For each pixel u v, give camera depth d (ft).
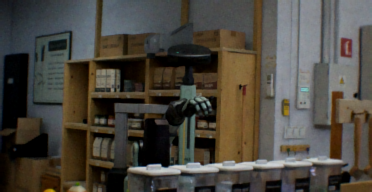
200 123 14.426
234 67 14.128
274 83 14.264
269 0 14.479
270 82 14.247
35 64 24.108
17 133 22.320
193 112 7.576
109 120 17.538
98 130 17.901
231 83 14.070
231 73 14.069
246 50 14.307
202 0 16.392
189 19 16.790
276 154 14.243
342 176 8.209
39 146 21.815
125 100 18.809
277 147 14.263
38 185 20.754
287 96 14.473
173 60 10.108
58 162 21.204
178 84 15.180
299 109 14.747
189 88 10.211
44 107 23.484
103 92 17.748
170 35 15.688
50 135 23.004
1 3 25.912
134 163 9.804
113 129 17.257
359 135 7.461
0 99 25.953
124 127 10.580
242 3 15.193
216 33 14.297
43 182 20.504
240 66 14.247
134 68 18.495
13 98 24.944
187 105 7.392
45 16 23.751
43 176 20.457
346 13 15.945
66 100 19.595
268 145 14.334
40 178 20.800
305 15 14.889
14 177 22.059
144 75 18.075
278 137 14.282
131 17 19.010
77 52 21.598
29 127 22.577
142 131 16.154
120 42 17.472
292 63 14.584
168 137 7.782
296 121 14.680
